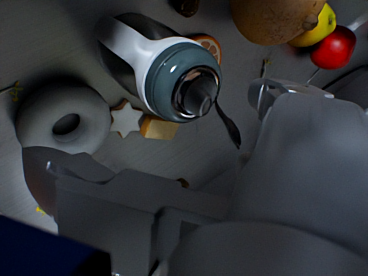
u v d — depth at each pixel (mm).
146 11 314
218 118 475
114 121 351
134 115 362
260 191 68
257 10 311
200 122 455
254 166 78
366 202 64
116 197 86
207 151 504
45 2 257
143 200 86
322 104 99
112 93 341
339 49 469
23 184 335
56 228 397
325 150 74
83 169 101
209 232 53
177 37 240
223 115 467
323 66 499
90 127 313
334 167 70
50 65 286
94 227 89
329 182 67
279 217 61
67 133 326
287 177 70
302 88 149
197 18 355
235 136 525
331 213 61
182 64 219
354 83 677
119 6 295
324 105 98
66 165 102
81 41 291
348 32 471
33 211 361
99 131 319
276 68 496
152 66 227
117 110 345
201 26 364
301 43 427
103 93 334
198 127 458
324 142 77
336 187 66
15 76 273
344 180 68
